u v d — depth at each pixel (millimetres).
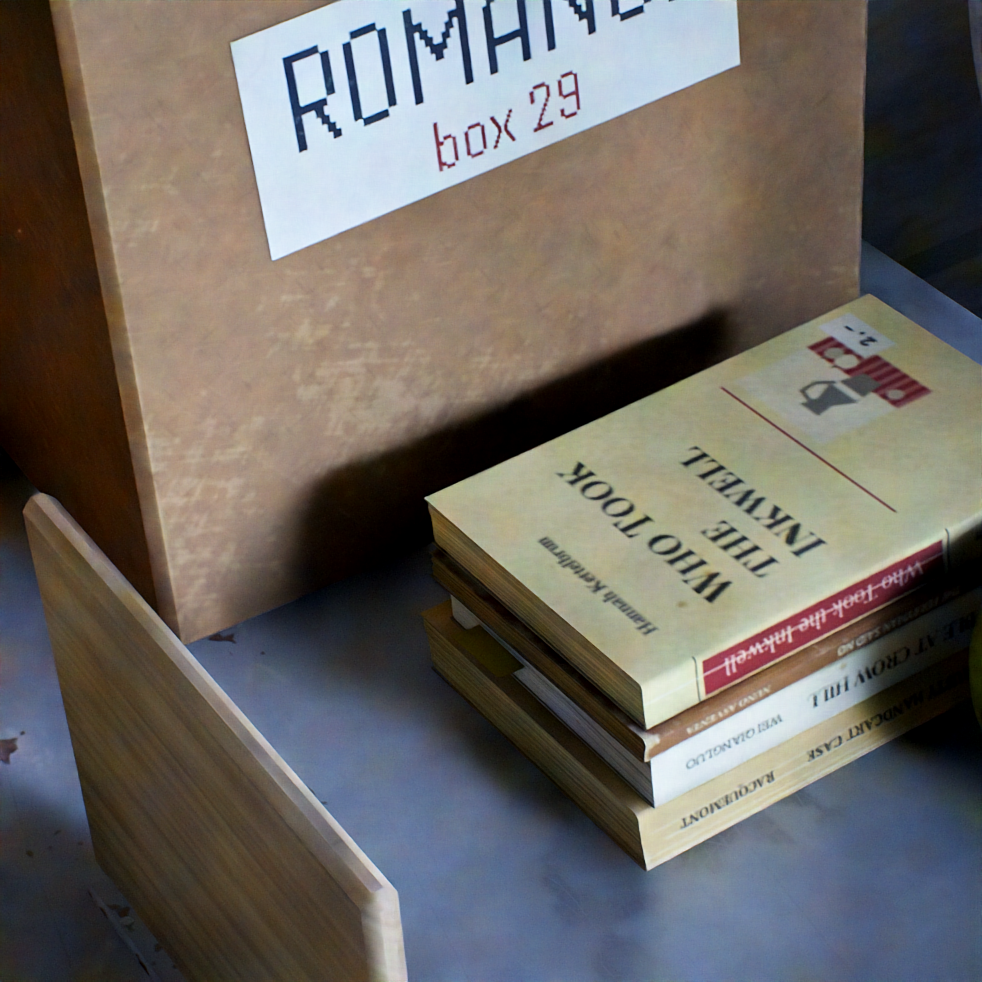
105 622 670
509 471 803
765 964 731
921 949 732
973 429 805
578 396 876
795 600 749
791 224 887
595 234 845
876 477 790
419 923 751
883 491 785
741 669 745
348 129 776
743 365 838
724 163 858
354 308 810
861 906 745
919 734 797
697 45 827
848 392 824
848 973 727
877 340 844
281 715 821
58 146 751
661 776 747
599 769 766
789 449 803
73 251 775
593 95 816
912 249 1215
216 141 756
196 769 649
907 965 728
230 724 625
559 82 807
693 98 838
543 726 782
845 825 770
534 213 828
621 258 856
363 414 833
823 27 851
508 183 817
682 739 742
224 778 632
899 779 783
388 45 768
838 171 886
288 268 790
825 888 751
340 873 588
